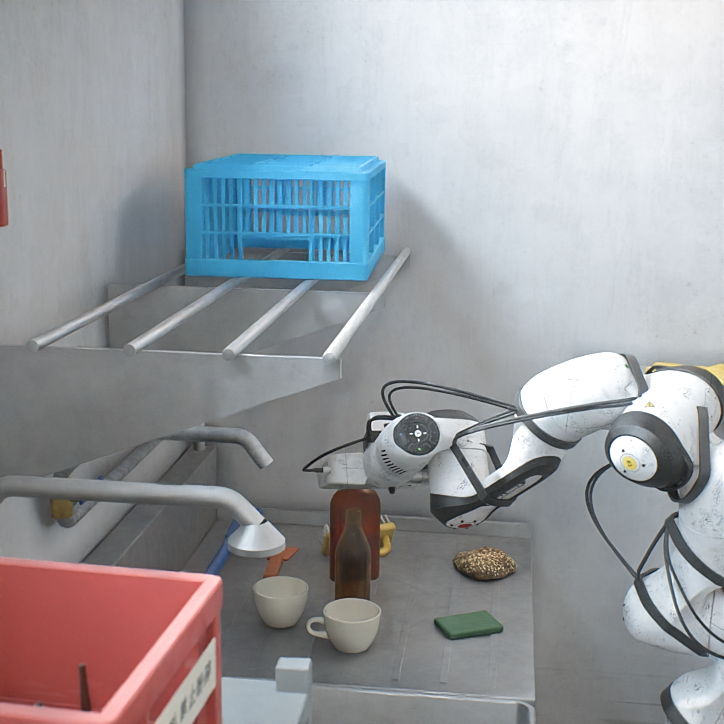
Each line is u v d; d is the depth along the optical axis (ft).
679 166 7.525
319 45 7.643
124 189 6.691
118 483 4.361
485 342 7.930
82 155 6.020
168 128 7.486
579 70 7.474
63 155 5.767
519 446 5.789
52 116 5.610
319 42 7.639
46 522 5.752
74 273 5.980
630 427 5.176
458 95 7.602
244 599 7.045
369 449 6.444
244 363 4.730
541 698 8.440
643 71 7.427
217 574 7.230
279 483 8.336
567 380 5.531
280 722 2.792
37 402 4.880
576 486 8.068
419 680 6.110
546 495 8.108
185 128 7.870
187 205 6.364
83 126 6.017
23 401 4.886
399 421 6.123
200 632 2.475
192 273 6.438
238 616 6.826
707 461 5.234
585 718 8.431
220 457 8.349
